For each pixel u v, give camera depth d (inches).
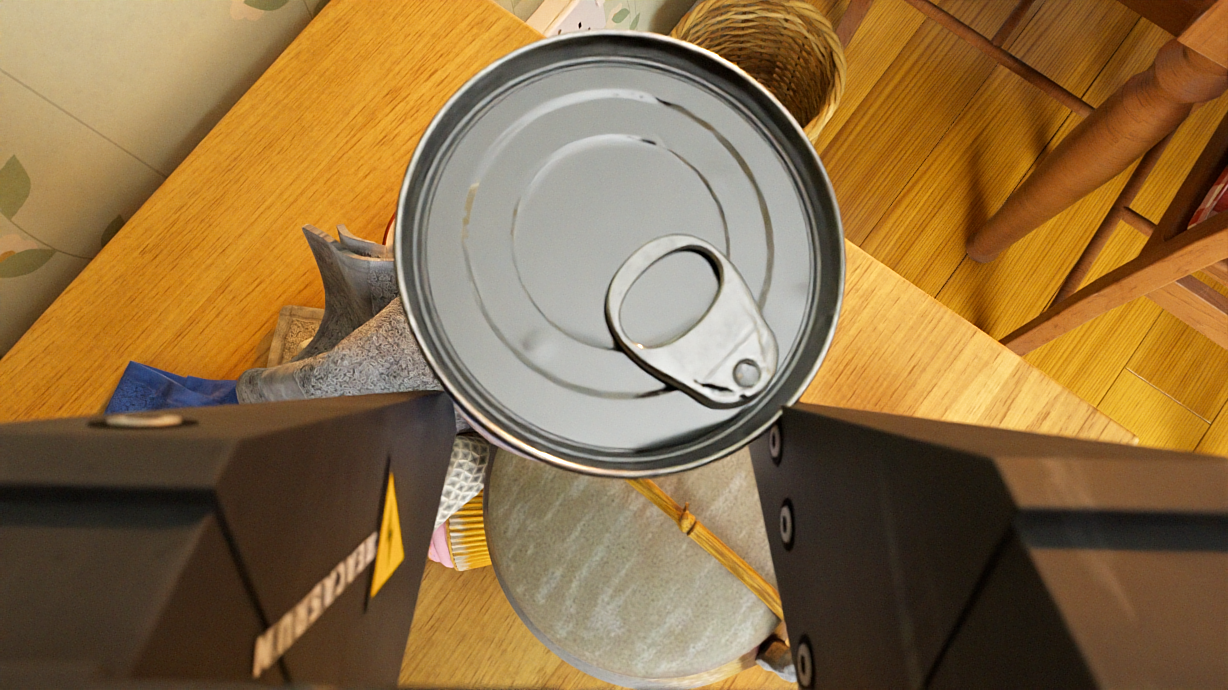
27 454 2.23
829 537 3.97
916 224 49.11
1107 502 2.26
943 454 2.72
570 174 5.21
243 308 19.95
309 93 21.17
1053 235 48.30
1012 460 2.38
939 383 18.23
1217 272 29.83
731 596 11.25
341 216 20.30
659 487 11.51
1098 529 2.28
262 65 22.34
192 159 21.00
